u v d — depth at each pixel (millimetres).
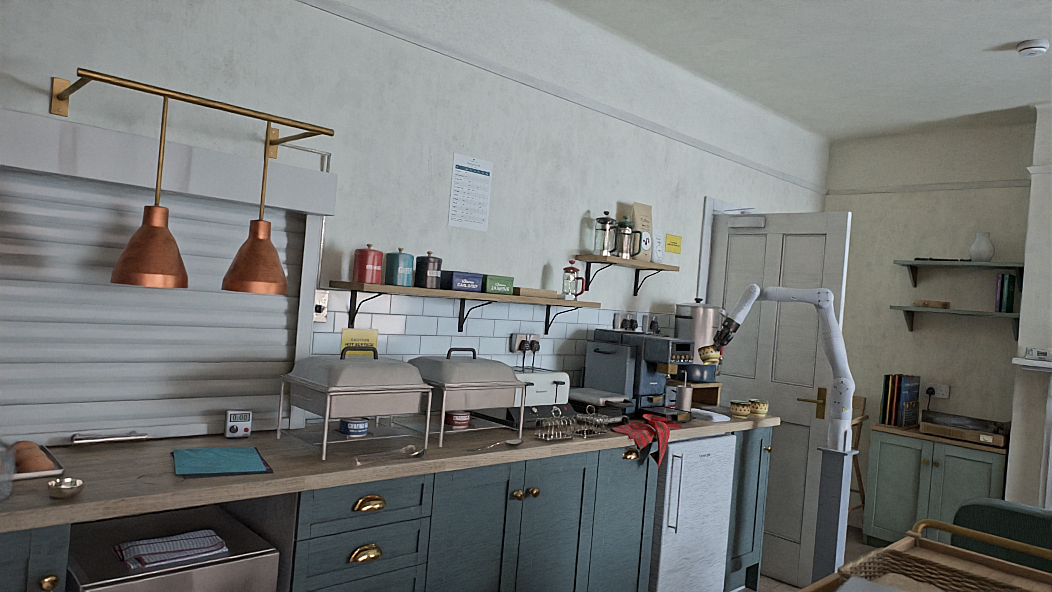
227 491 1697
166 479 1703
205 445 2061
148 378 2077
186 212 2162
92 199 1989
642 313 3787
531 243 3202
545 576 2553
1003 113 4230
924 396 4686
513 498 2409
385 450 2186
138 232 1752
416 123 2741
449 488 2215
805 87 4059
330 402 2019
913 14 2996
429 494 2163
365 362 2145
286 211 2381
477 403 2389
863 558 1446
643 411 3157
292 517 1894
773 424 3581
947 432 4208
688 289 4085
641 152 3713
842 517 3199
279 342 2354
